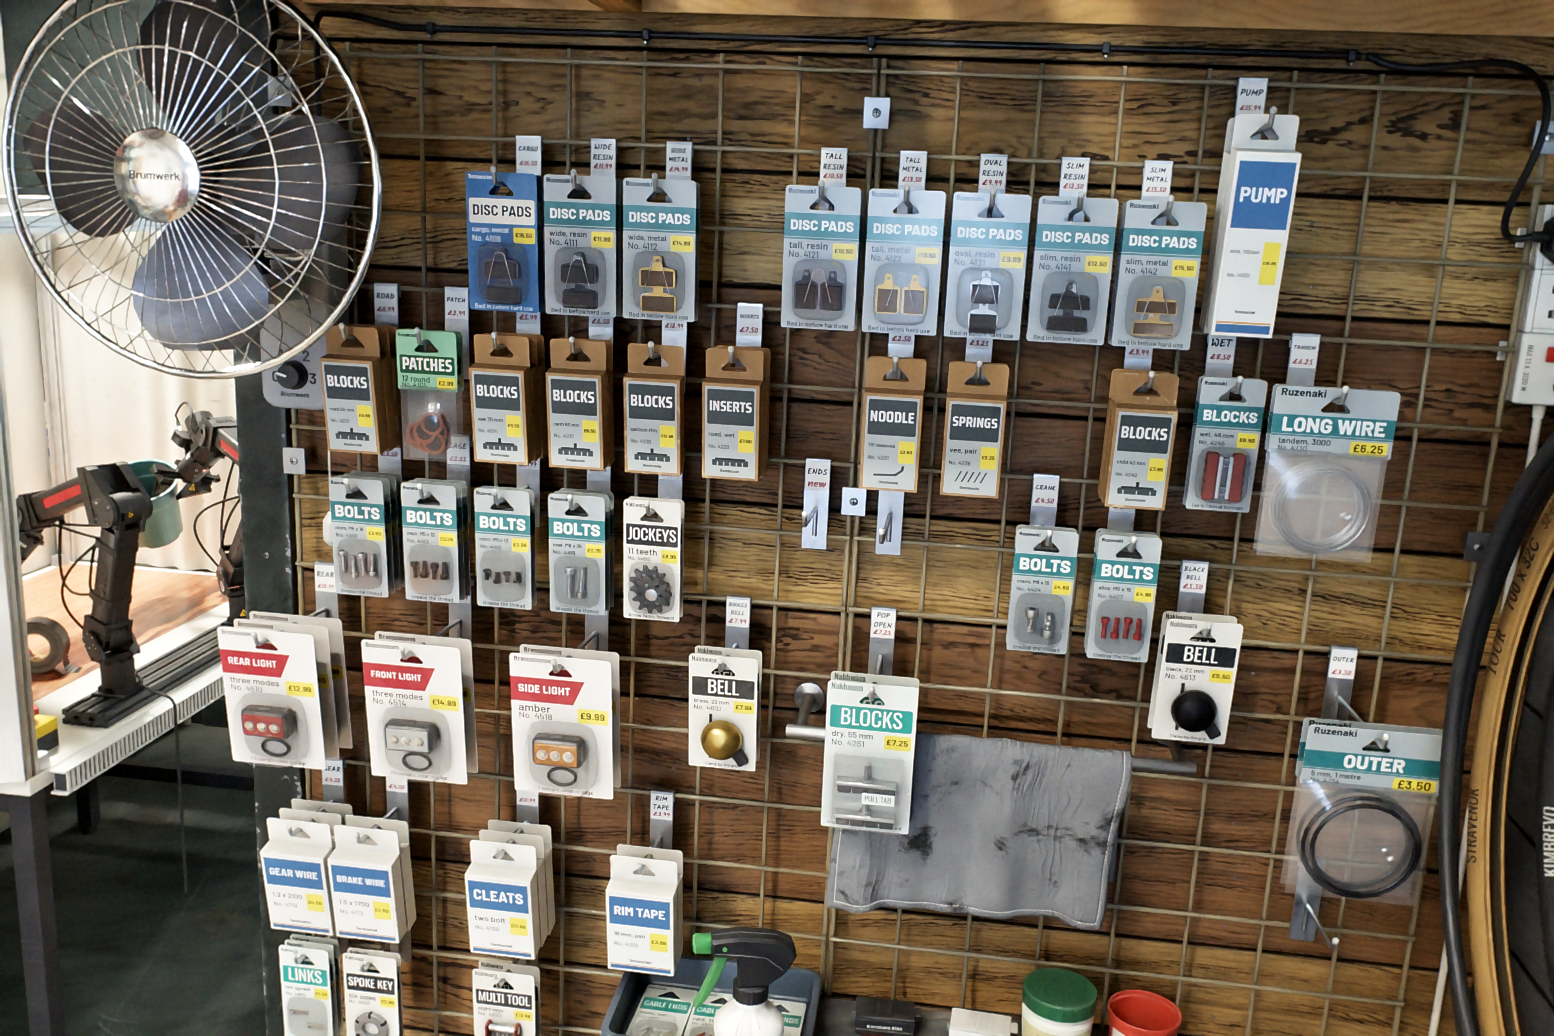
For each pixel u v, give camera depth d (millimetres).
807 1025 1355
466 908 1551
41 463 3421
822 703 1430
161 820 3737
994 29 1261
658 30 1304
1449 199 1210
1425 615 1326
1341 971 1420
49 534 3472
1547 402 1235
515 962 1459
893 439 1228
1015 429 1342
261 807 1540
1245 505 1215
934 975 1487
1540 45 1201
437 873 1546
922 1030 1414
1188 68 1245
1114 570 1238
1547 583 1118
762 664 1434
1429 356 1240
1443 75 1234
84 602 3175
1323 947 1417
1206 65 1245
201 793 3912
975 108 1279
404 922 1441
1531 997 1271
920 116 1287
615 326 1374
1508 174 1227
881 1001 1420
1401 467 1298
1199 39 1239
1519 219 1235
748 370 1244
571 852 1516
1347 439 1135
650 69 1313
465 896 1504
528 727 1308
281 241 1127
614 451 1405
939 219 1190
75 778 2311
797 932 1499
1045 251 1185
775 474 1386
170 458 3440
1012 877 1321
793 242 1214
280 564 1468
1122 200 1280
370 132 1097
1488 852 1153
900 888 1334
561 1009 1524
